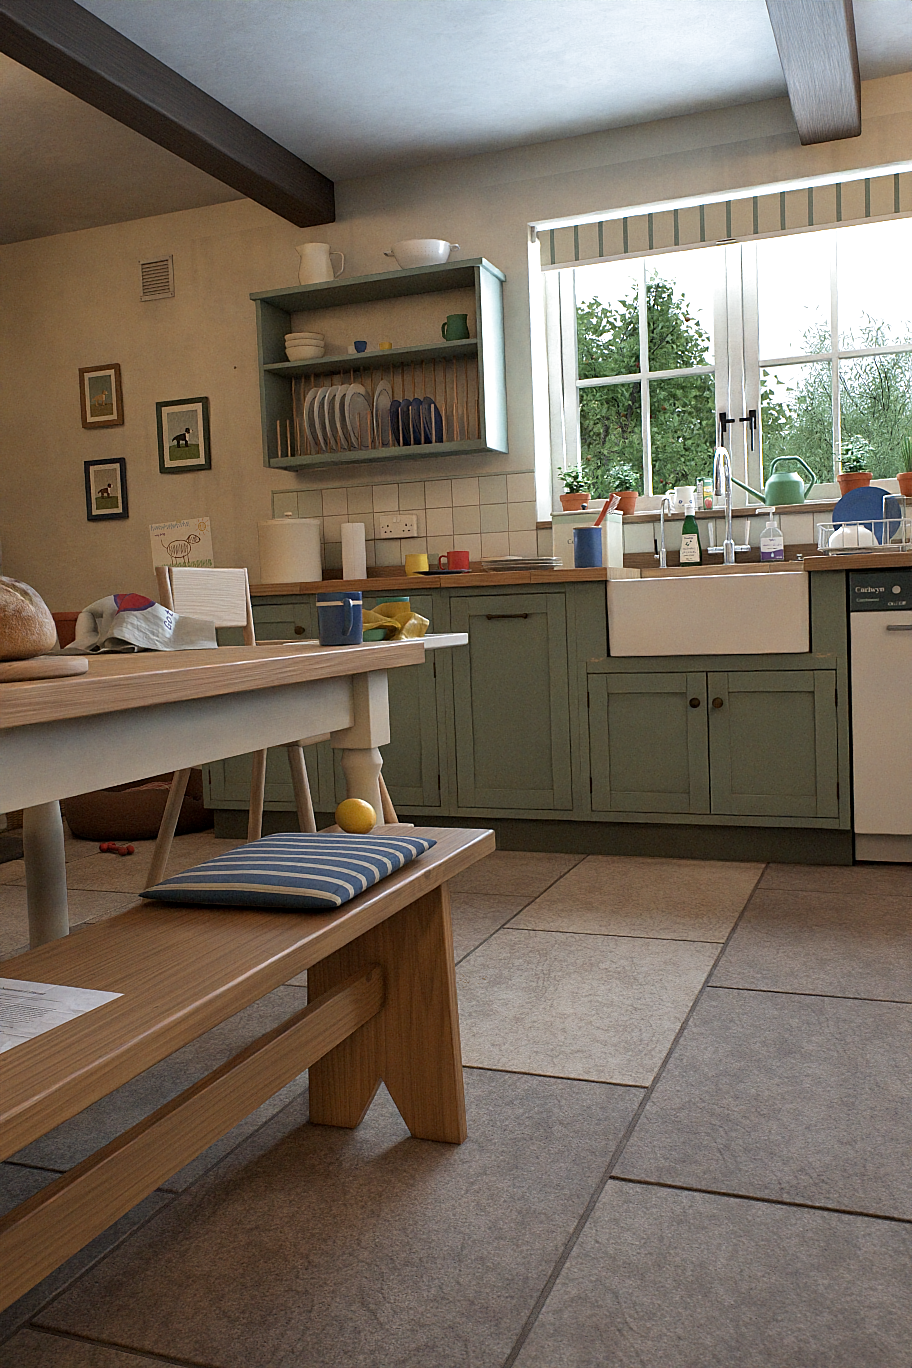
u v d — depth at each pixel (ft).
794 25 9.865
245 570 9.135
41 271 16.304
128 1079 3.252
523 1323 4.298
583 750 11.879
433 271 13.303
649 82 12.121
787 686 11.098
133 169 13.912
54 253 16.204
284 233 14.888
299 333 14.186
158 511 15.881
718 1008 7.476
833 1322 4.229
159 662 5.255
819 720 11.013
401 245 13.499
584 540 11.907
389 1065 5.838
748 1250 4.714
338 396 13.907
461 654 12.292
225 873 4.787
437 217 14.116
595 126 13.196
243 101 12.194
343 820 6.028
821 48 10.303
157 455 15.822
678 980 8.049
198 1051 7.095
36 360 16.450
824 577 10.905
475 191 13.920
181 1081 6.648
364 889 4.757
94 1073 3.117
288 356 14.368
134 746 4.730
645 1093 6.253
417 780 12.608
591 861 11.806
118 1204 3.878
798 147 12.566
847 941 8.787
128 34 10.691
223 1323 4.366
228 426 15.391
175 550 15.820
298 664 5.485
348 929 4.522
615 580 11.551
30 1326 4.411
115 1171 3.866
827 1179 5.254
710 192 12.945
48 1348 4.258
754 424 13.604
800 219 12.754
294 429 14.704
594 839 12.109
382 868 4.950
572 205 13.511
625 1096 6.214
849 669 11.249
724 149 12.846
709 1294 4.428
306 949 4.209
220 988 3.703
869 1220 4.902
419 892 5.173
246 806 13.395
